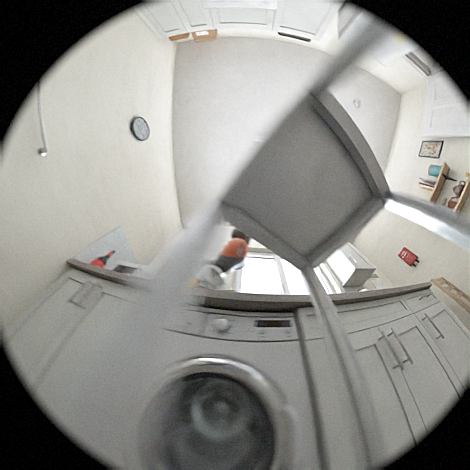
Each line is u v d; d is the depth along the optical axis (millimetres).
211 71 894
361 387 104
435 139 517
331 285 1422
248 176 246
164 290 83
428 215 131
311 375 275
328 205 308
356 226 297
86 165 480
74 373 132
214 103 1157
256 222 335
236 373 267
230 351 352
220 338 385
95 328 277
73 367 143
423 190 853
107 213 747
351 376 128
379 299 500
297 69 843
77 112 270
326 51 602
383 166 1404
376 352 290
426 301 436
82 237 552
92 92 280
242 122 1309
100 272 449
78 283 397
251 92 1076
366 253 1907
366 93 846
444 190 586
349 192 282
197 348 345
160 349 51
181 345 343
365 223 290
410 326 332
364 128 1153
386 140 1164
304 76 890
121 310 51
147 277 75
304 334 386
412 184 996
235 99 1133
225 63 835
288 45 642
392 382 182
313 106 161
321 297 281
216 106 1182
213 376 264
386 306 463
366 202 291
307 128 211
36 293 232
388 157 1297
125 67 355
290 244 382
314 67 790
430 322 314
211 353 338
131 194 975
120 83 413
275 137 201
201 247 133
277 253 355
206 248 137
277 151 245
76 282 397
